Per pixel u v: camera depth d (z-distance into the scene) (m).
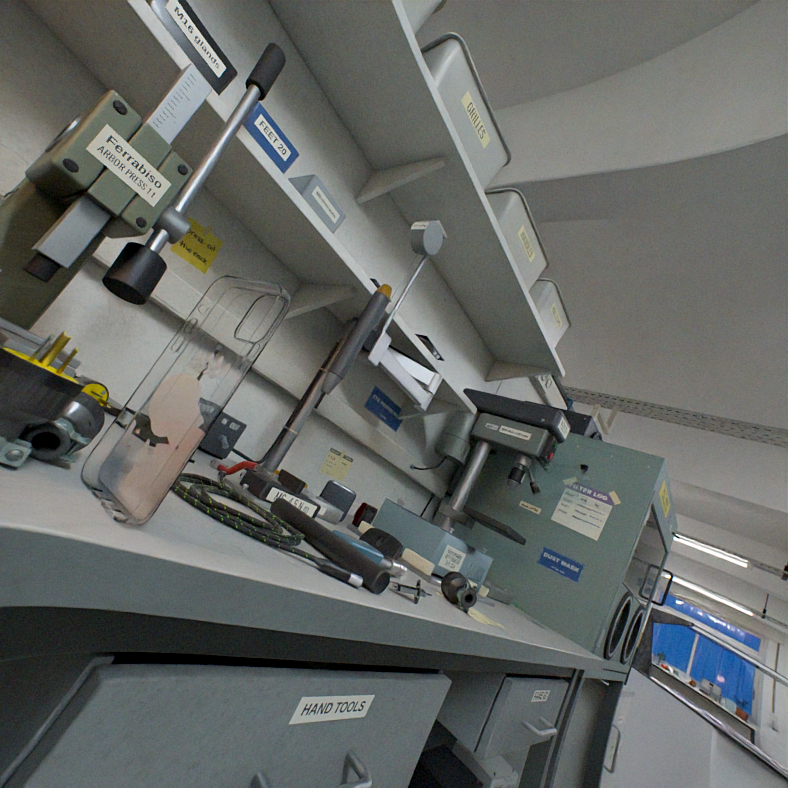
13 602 0.179
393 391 1.344
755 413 3.641
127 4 0.535
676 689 8.743
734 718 8.332
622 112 1.806
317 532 0.461
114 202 0.400
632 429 4.581
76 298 0.726
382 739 0.469
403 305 1.289
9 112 0.648
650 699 2.682
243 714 0.318
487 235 1.109
